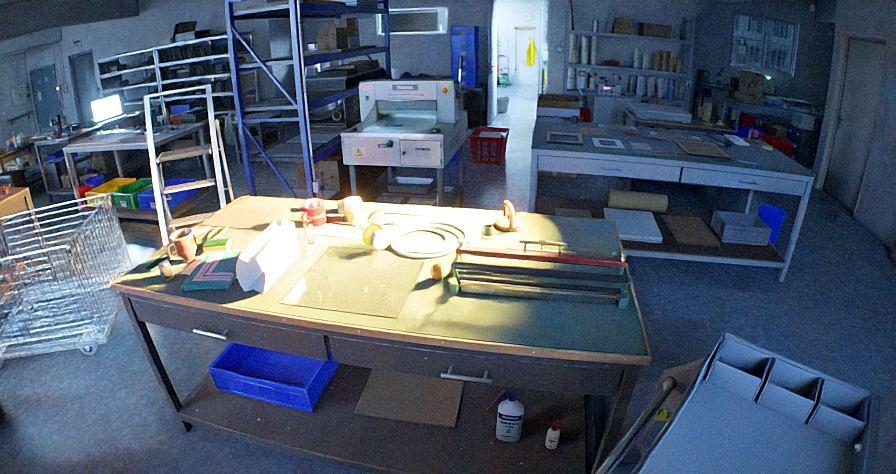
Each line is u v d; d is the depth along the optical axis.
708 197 4.503
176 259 1.625
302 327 1.326
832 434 0.629
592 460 1.586
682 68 6.860
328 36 3.761
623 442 0.827
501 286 1.398
